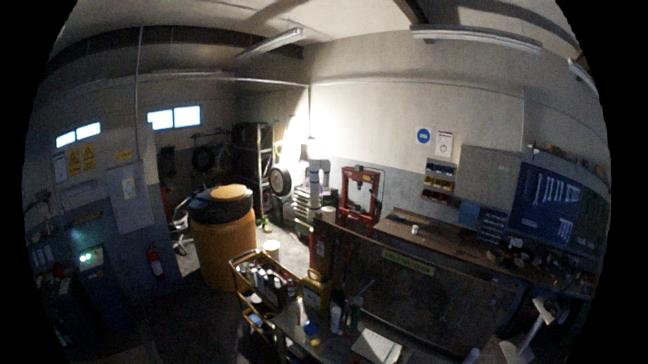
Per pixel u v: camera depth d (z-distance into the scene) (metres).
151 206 2.133
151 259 2.065
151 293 2.197
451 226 2.555
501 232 1.953
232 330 2.098
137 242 2.017
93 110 2.668
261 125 4.274
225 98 5.416
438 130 2.461
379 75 2.834
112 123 3.183
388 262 1.153
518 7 0.779
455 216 2.512
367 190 3.411
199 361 1.605
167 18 1.617
